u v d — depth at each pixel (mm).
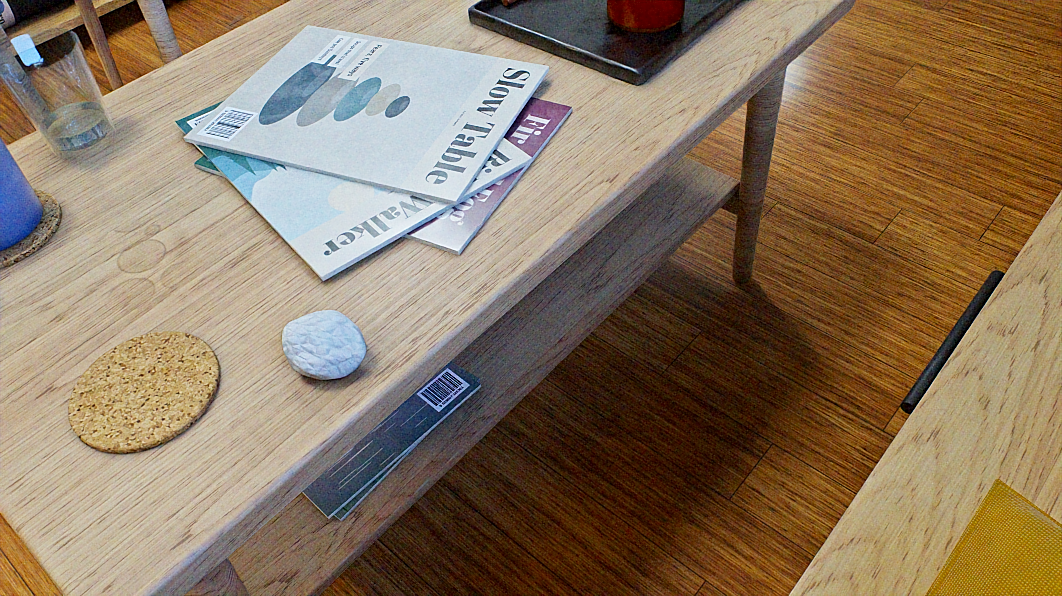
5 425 552
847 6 879
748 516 948
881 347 1100
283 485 514
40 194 709
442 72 787
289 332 544
